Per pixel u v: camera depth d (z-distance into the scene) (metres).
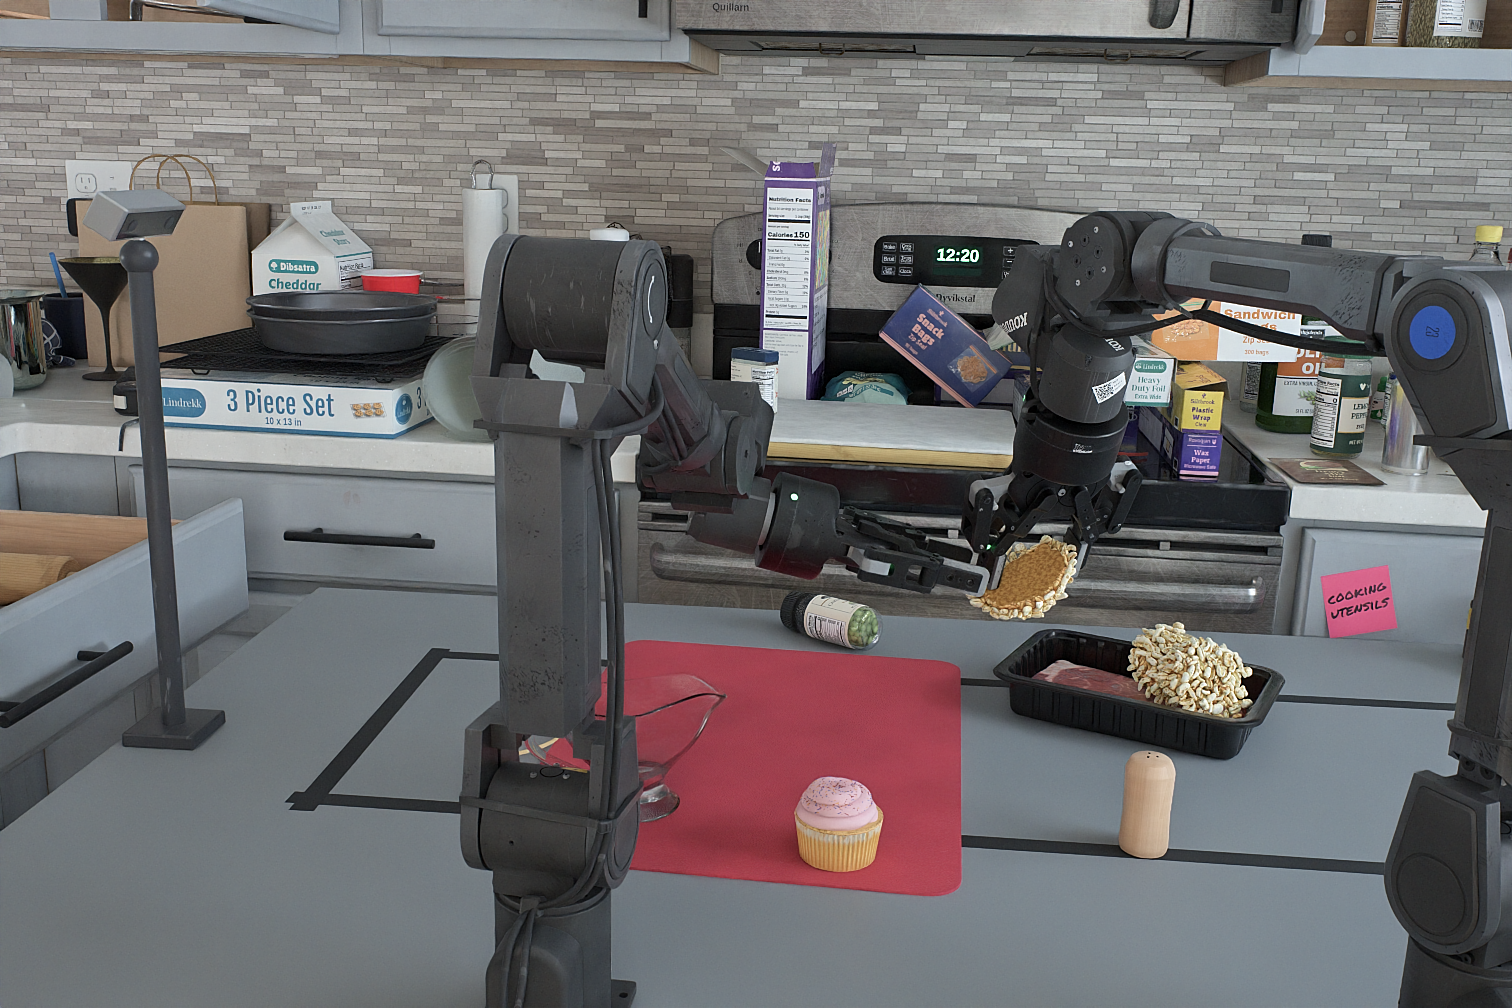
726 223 2.181
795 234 1.930
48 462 1.826
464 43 1.946
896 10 1.765
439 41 1.949
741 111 2.216
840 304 2.190
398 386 1.753
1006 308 1.023
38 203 2.378
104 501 1.830
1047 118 2.169
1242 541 1.631
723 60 2.201
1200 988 0.854
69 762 1.925
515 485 0.709
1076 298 0.945
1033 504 1.048
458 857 0.986
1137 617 1.665
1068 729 1.240
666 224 2.271
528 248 0.731
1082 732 1.235
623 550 1.768
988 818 1.068
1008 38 1.792
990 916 0.929
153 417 1.105
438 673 1.329
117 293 2.085
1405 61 1.822
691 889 0.952
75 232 2.340
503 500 0.714
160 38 1.990
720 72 2.213
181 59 2.288
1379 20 1.957
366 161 2.299
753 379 1.828
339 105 2.284
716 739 1.191
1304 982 0.864
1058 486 1.049
